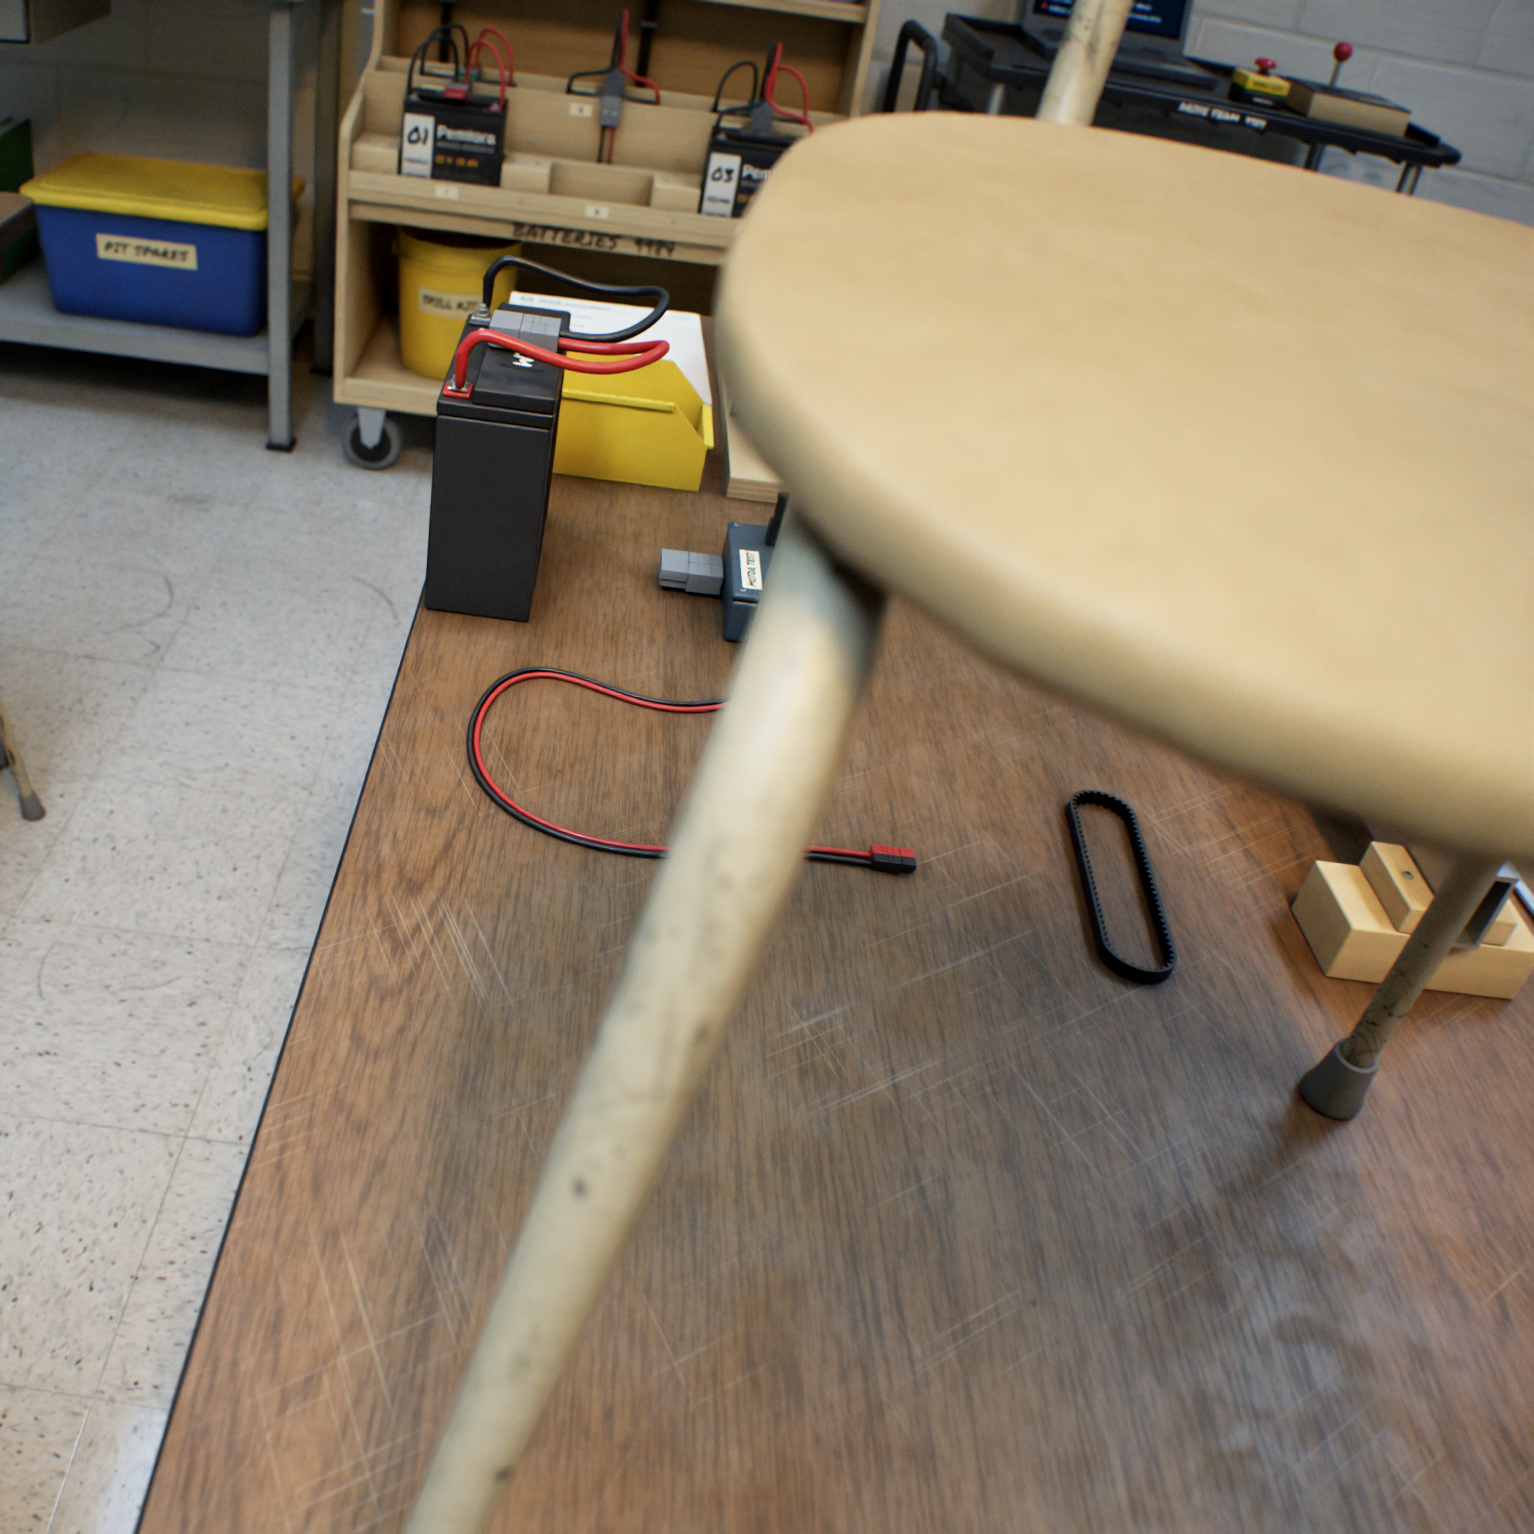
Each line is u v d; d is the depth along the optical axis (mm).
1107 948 777
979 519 210
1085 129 459
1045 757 944
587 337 992
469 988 713
